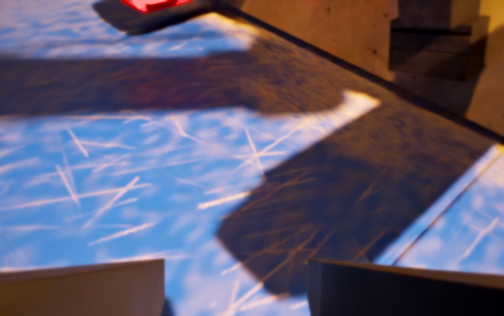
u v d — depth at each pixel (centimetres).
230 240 23.5
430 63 30.4
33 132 29.5
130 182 26.4
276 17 43.8
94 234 23.1
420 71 31.2
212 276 21.6
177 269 21.7
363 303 6.4
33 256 21.7
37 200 24.6
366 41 37.1
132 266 7.1
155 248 22.7
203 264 22.1
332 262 8.0
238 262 22.4
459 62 28.9
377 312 6.0
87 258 21.8
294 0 41.2
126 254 22.2
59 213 24.0
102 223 23.7
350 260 23.1
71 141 29.1
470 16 28.6
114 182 26.3
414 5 27.9
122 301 6.8
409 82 35.6
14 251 21.8
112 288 6.4
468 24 27.7
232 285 21.3
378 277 5.9
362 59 38.1
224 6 51.4
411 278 5.1
